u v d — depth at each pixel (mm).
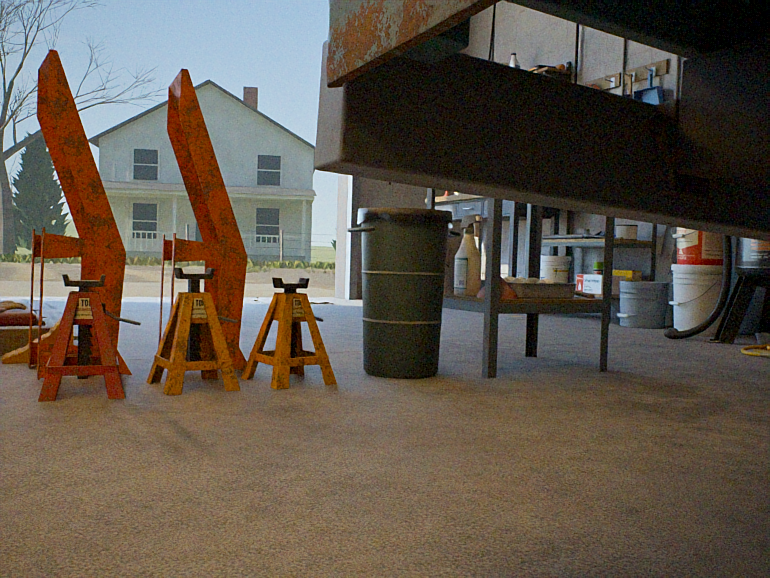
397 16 509
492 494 1118
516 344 3212
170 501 1043
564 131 746
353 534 939
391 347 2176
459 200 5883
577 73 5393
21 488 1080
